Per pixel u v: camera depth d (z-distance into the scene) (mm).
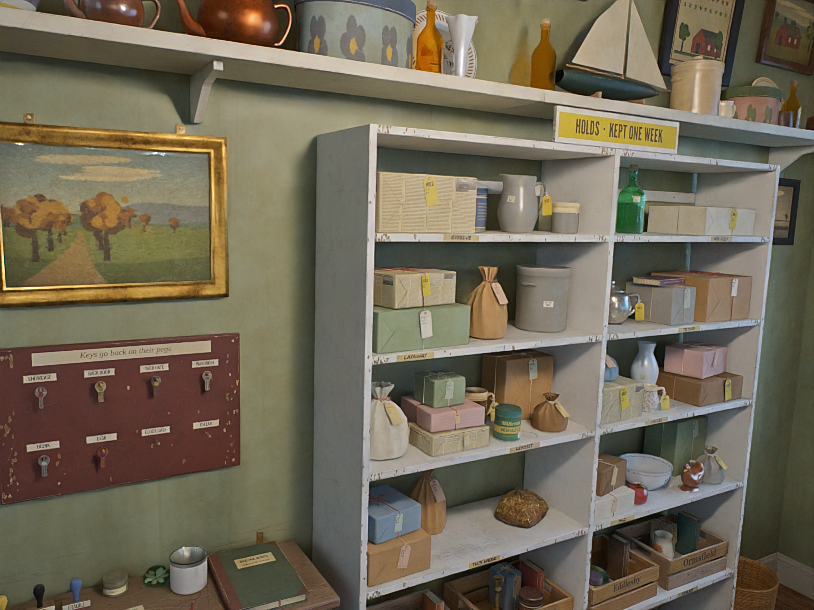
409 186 1672
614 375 2242
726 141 2772
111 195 1614
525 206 1976
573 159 2138
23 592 1644
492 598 2315
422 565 1857
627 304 2234
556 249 2224
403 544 1816
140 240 1661
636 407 2240
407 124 2007
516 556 2483
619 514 2254
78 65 1551
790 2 2796
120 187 1622
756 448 3194
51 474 1624
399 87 1740
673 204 2659
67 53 1452
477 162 2155
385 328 1692
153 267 1685
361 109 1925
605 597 2275
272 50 1487
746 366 2535
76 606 1606
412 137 1661
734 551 2613
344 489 1791
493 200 2207
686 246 2734
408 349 1738
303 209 1877
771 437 3247
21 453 1584
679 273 2505
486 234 1789
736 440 2584
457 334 1822
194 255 1733
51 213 1555
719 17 2588
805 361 3254
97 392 1651
